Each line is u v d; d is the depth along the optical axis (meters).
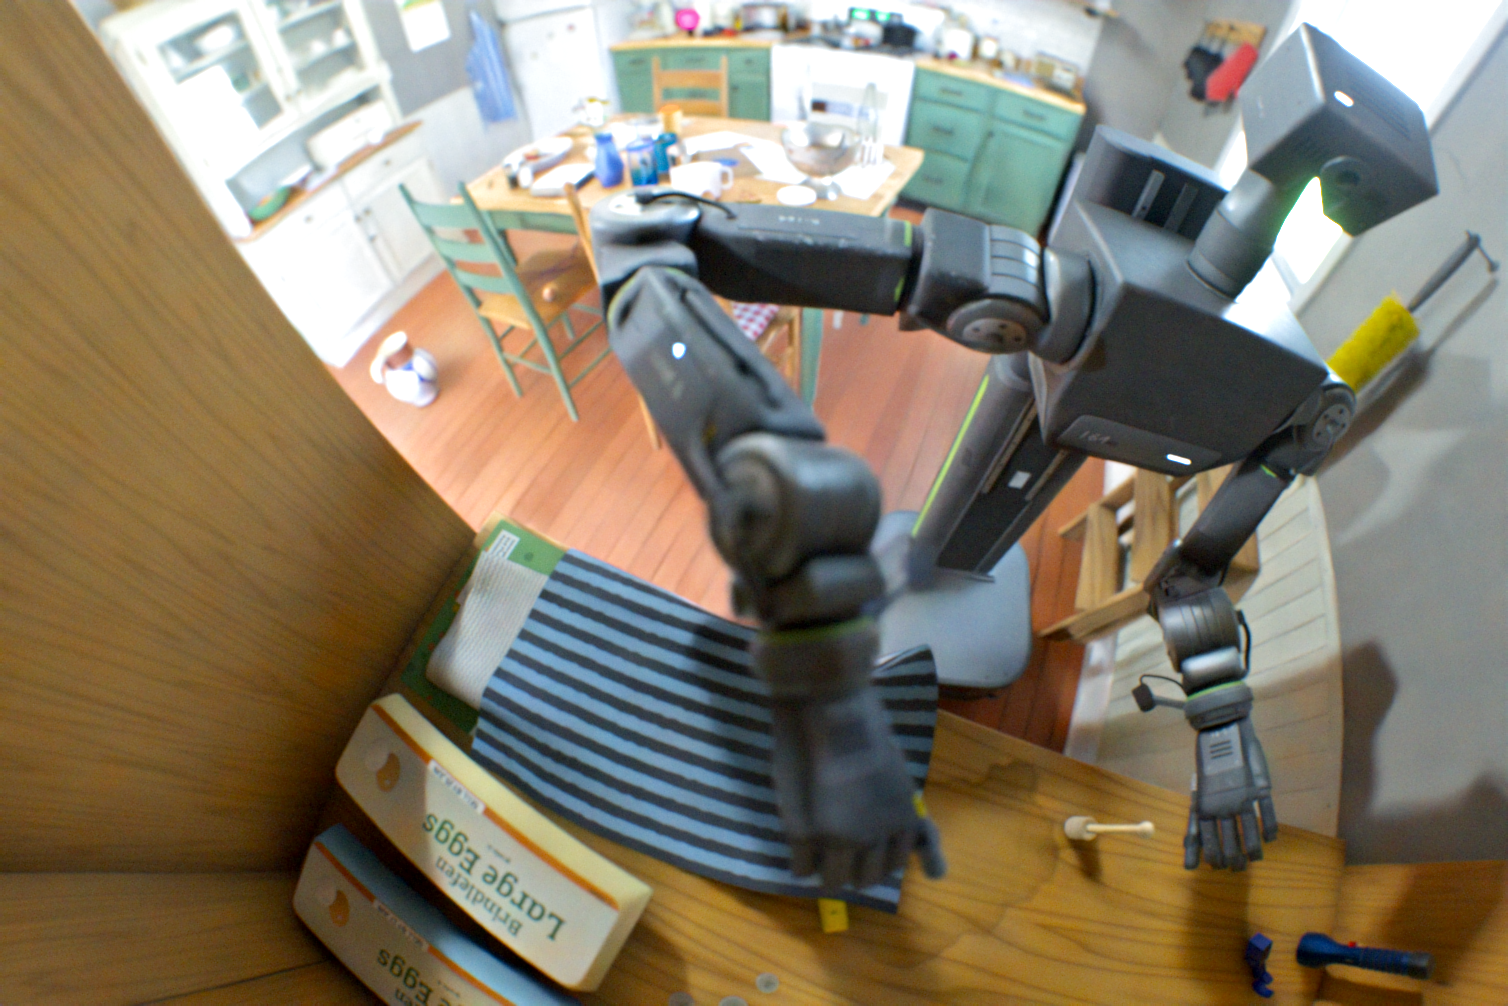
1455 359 0.300
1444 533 0.316
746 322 1.259
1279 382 0.321
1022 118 1.747
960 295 0.360
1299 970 0.256
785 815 0.210
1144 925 0.316
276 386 0.222
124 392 0.118
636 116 1.399
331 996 0.191
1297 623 0.588
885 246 0.348
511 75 2.172
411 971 0.232
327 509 0.298
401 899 0.271
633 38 2.008
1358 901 0.258
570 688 0.402
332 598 0.324
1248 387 0.340
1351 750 0.387
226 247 0.148
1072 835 0.355
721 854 0.357
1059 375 0.415
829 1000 0.302
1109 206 0.392
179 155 0.753
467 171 2.358
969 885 0.347
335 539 0.314
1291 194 0.211
